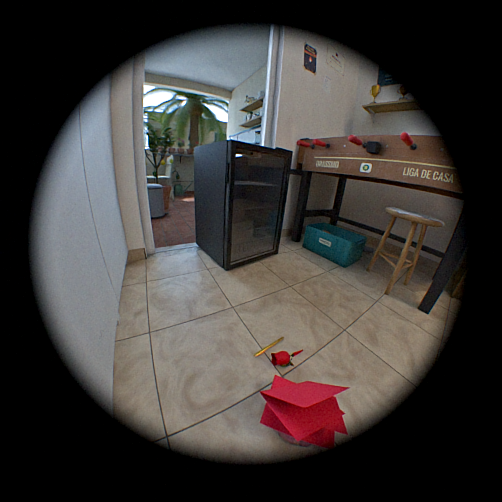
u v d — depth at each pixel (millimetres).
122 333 511
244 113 3170
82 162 344
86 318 280
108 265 500
